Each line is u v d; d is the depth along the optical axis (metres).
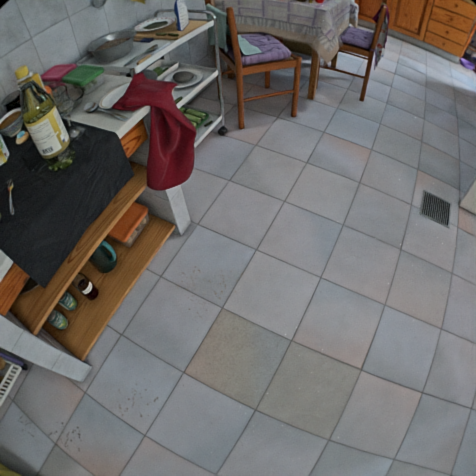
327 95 2.183
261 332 1.308
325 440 1.056
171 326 1.330
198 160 1.835
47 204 0.695
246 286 1.420
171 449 1.052
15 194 0.720
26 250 0.667
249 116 2.044
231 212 1.631
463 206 1.604
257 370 1.225
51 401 1.127
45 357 0.918
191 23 1.283
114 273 1.365
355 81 2.315
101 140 0.801
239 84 1.688
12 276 0.704
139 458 1.022
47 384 1.169
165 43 1.188
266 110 2.078
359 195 1.673
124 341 1.293
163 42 1.197
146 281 1.443
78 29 1.053
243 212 1.629
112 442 1.052
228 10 1.277
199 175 1.772
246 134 1.945
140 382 1.200
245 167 1.794
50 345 0.934
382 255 1.477
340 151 1.854
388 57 2.645
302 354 1.252
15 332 0.756
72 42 1.069
